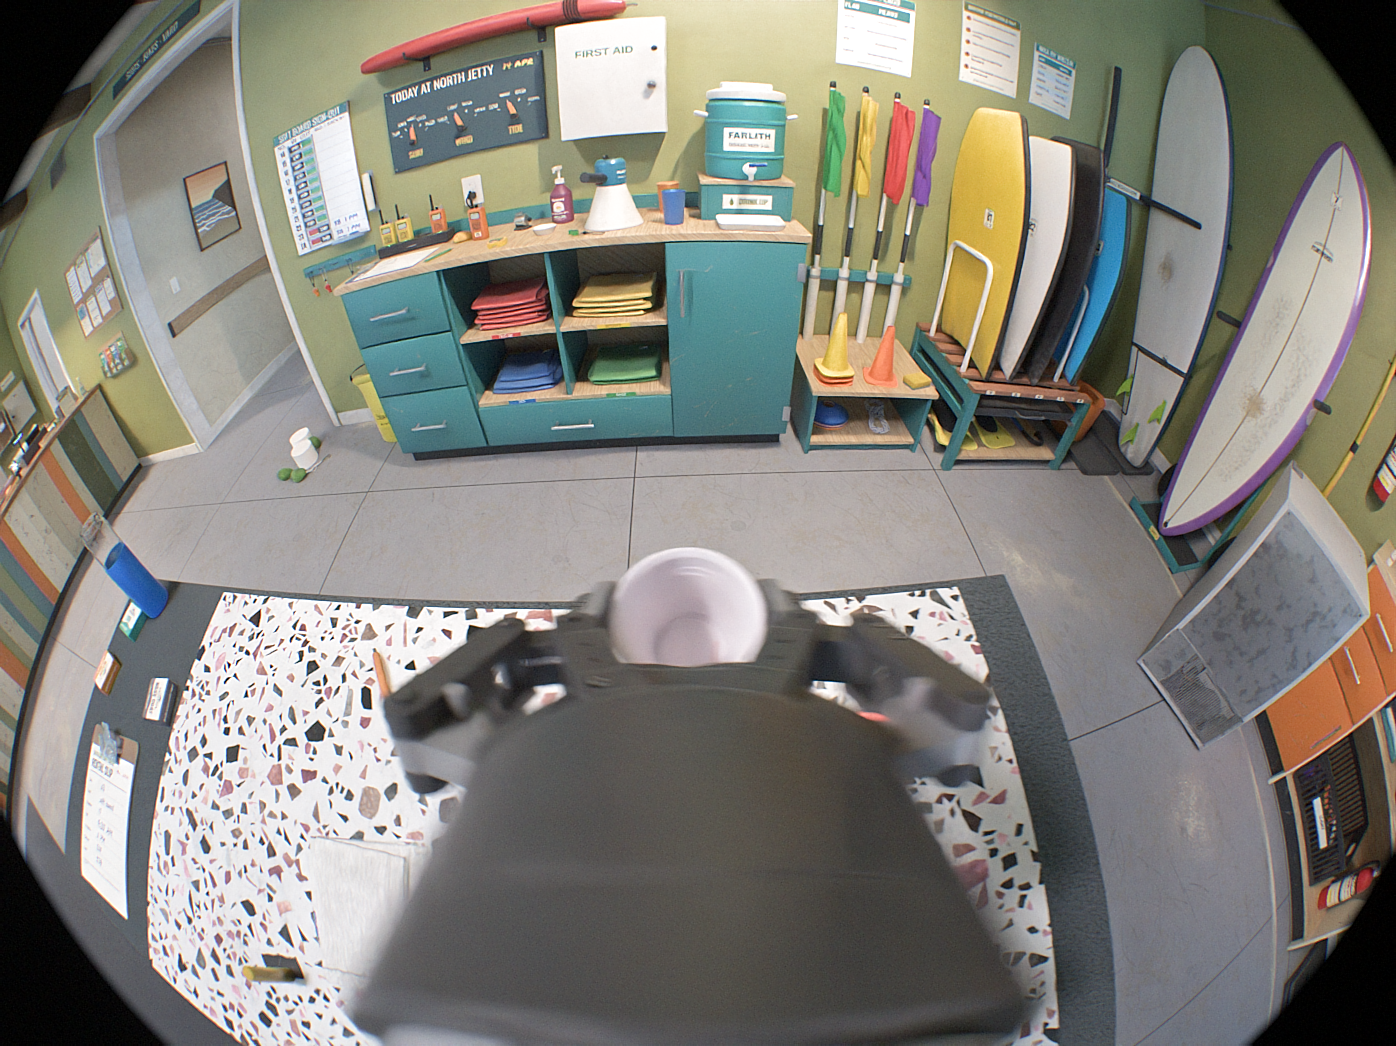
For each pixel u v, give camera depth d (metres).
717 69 1.223
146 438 1.936
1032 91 1.133
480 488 1.830
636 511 1.745
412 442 1.806
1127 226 1.137
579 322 1.558
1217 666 0.873
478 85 1.144
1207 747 0.918
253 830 0.286
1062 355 1.709
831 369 1.726
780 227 1.323
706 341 1.598
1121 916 0.630
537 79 1.174
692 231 1.320
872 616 0.135
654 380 1.806
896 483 1.854
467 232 1.441
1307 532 0.544
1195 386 1.630
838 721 0.055
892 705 0.103
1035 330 1.451
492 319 1.540
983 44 1.022
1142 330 1.685
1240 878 0.497
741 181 1.330
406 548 1.607
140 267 1.181
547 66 1.151
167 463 2.083
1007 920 0.272
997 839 0.336
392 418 1.706
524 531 1.675
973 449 1.906
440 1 0.828
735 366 1.676
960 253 1.584
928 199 1.435
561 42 1.001
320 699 0.424
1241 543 0.885
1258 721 0.888
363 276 1.302
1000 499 1.796
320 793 0.345
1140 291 1.628
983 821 0.353
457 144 1.308
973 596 0.543
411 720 0.083
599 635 0.117
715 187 1.348
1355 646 0.436
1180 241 1.221
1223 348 1.370
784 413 1.833
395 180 1.367
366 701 0.433
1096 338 1.478
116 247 0.903
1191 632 0.978
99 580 1.278
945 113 1.297
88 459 1.418
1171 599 1.387
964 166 1.338
